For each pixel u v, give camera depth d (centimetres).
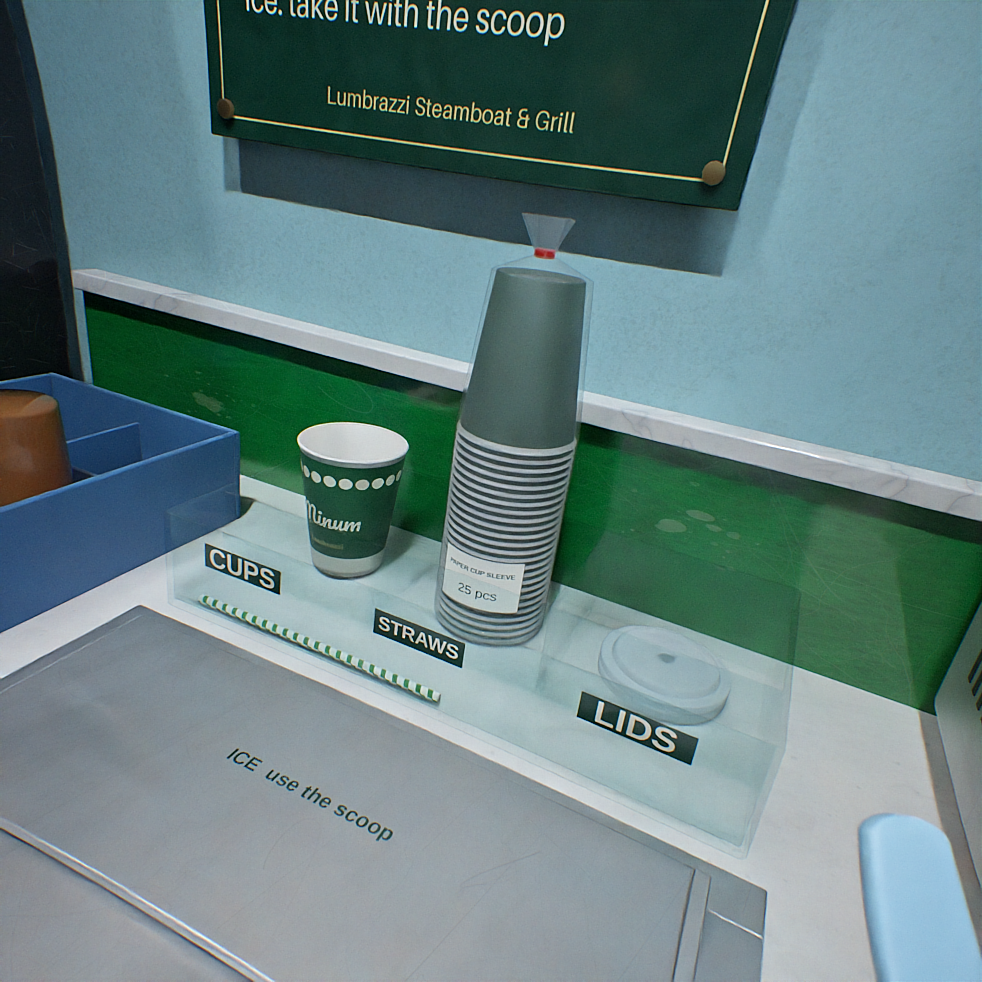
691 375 53.7
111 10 65.0
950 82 42.9
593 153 49.4
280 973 28.3
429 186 57.7
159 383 74.7
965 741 42.4
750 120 45.1
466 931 30.6
